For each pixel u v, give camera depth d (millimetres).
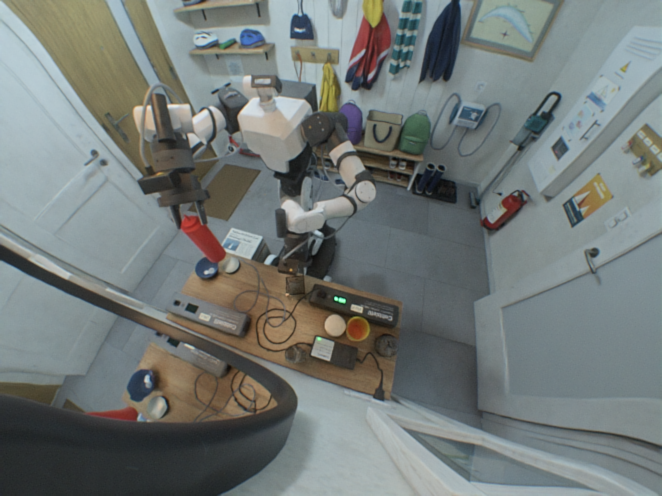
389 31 1458
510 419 1082
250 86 631
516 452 201
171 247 2052
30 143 865
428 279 1868
